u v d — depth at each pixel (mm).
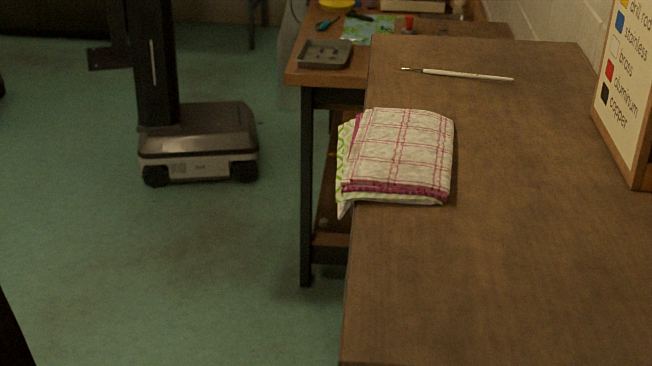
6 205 3506
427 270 812
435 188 925
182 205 3537
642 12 964
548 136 1108
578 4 1500
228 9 5894
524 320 743
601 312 756
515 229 887
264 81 4902
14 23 5466
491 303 765
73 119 4340
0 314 1649
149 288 2984
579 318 747
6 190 3626
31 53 5271
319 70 2561
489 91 1255
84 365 2602
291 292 2979
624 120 1010
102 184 3694
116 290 2969
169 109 3580
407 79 1295
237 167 3672
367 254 836
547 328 733
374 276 801
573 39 1524
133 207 3513
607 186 981
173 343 2708
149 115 3578
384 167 966
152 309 2872
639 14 975
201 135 3599
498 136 1105
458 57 1395
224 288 2993
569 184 984
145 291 2967
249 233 3341
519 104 1210
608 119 1081
